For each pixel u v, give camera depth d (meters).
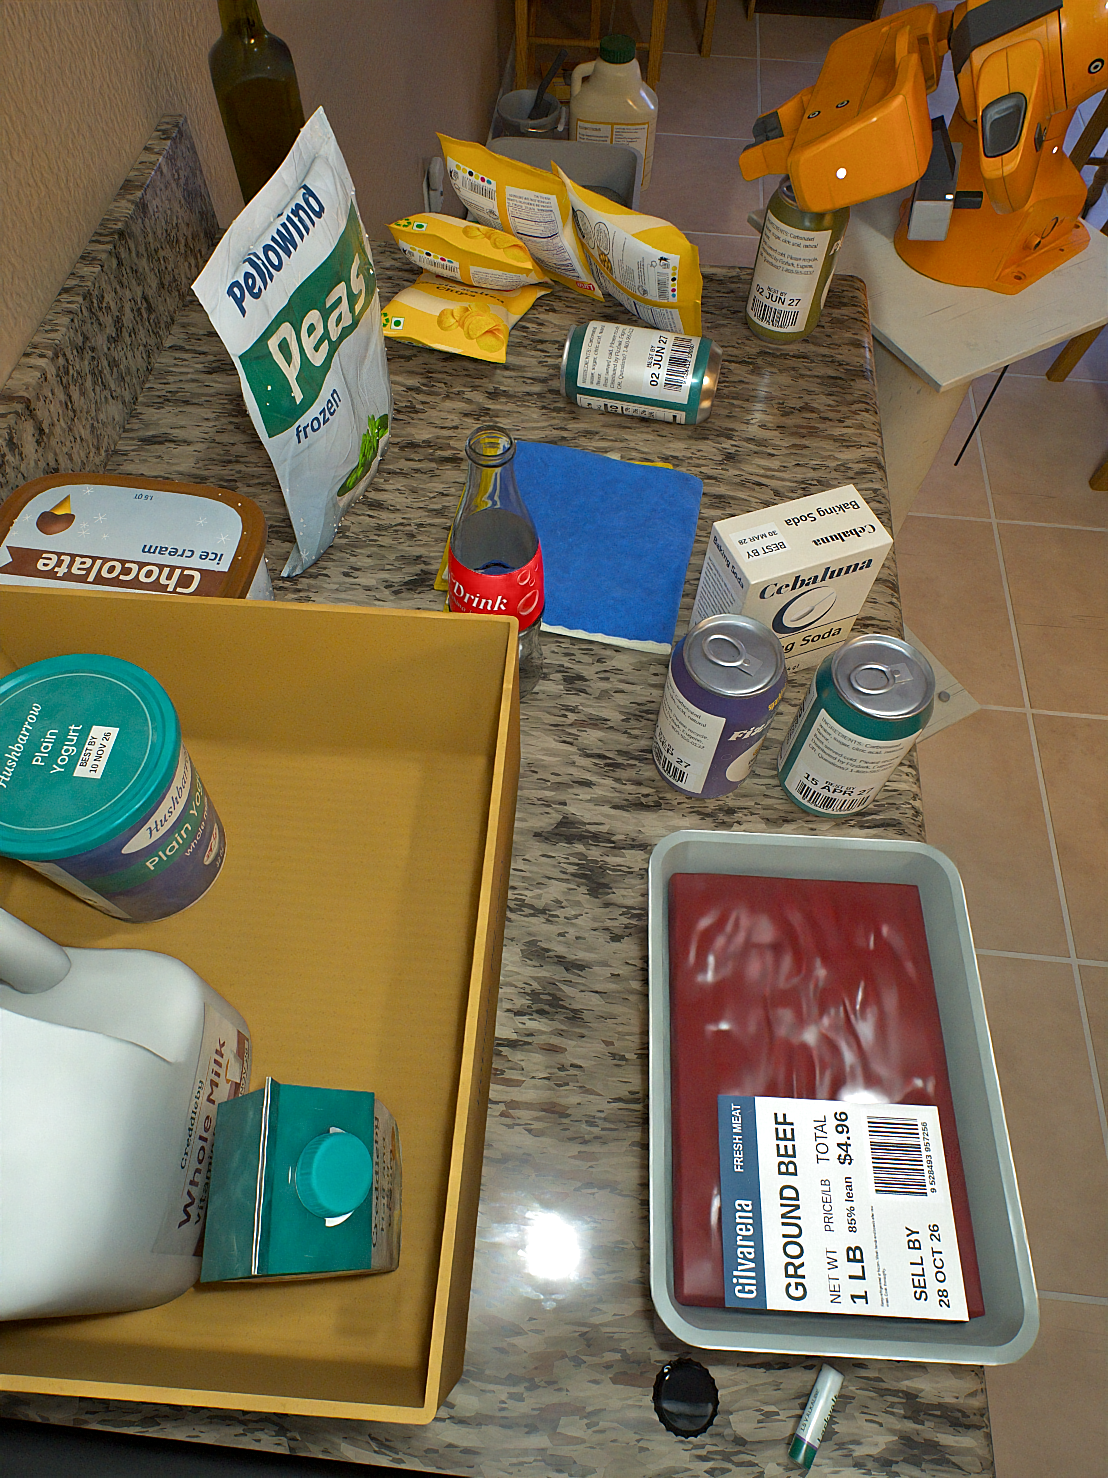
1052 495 1.993
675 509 0.697
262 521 0.577
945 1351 0.351
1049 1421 1.185
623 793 0.598
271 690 0.550
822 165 0.560
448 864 0.568
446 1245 0.337
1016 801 1.626
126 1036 0.402
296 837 0.576
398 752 0.603
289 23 1.074
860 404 0.784
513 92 2.466
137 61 0.764
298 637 0.502
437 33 1.815
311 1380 0.363
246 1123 0.379
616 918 0.556
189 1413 0.434
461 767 0.602
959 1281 0.362
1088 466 2.038
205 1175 0.433
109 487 0.591
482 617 0.479
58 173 0.674
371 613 0.480
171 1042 0.403
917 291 1.011
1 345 0.630
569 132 2.433
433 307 0.765
